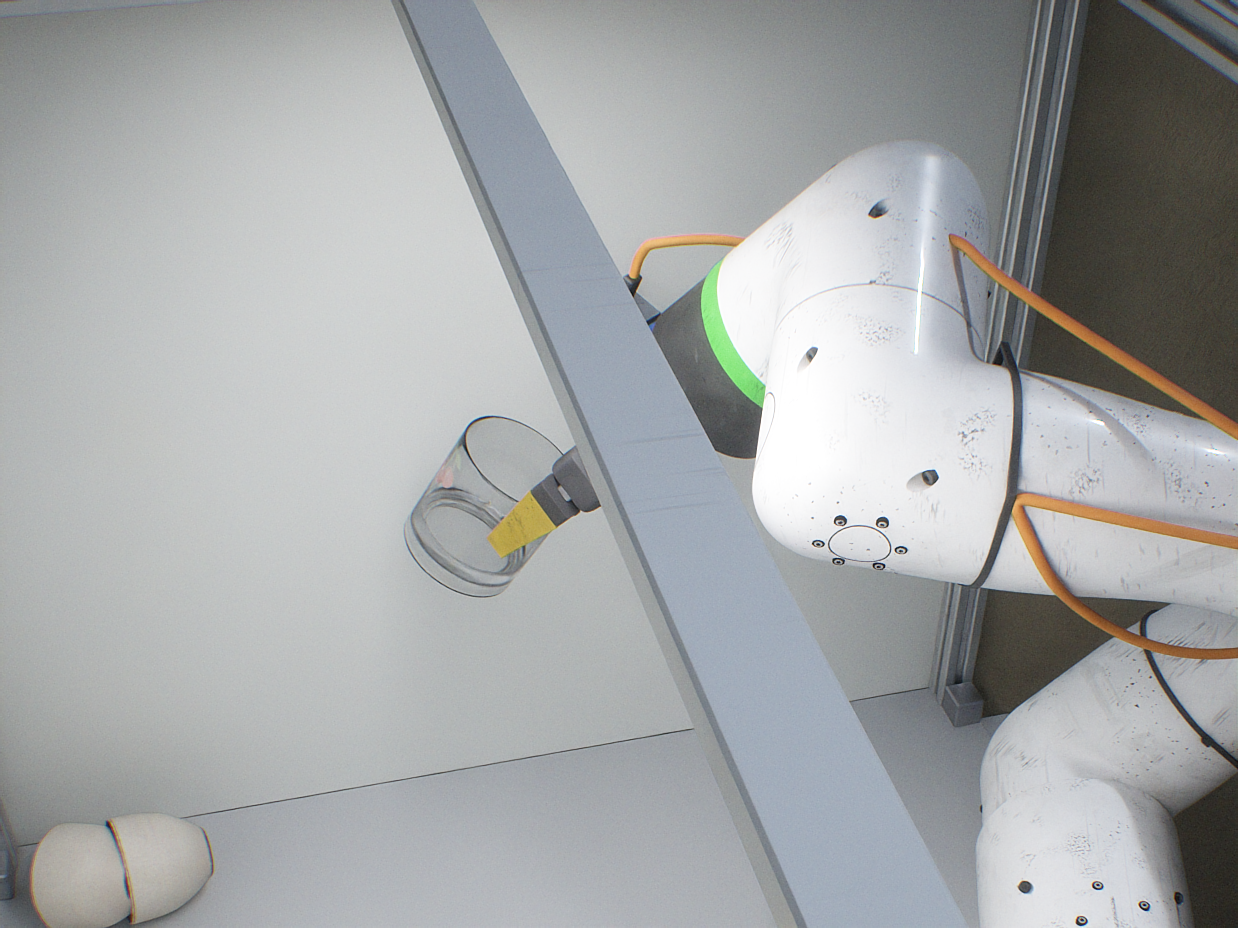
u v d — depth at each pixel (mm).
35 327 1028
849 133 1119
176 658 1229
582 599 1314
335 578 1227
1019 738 1092
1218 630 1009
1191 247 1338
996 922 992
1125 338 1379
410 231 1067
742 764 381
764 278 810
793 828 366
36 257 999
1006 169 1176
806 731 391
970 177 796
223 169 1001
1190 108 1249
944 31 1090
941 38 1093
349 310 1090
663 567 438
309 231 1045
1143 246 1322
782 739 388
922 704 1489
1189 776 1040
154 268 1028
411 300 1099
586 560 1290
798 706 397
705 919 1278
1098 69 1201
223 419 1113
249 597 1214
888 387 708
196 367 1082
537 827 1345
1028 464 705
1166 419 733
